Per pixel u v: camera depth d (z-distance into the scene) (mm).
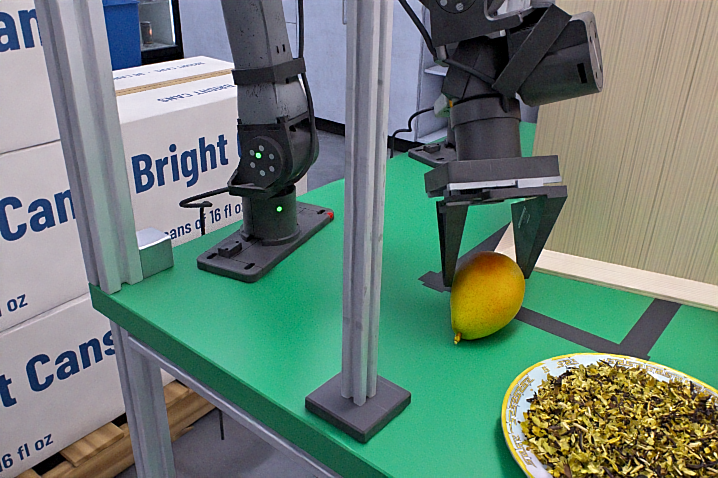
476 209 849
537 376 516
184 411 1594
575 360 535
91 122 569
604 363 534
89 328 1357
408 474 445
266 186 677
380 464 453
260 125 660
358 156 409
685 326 617
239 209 1644
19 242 1197
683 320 626
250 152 668
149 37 5089
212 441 1601
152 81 1630
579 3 599
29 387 1290
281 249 713
